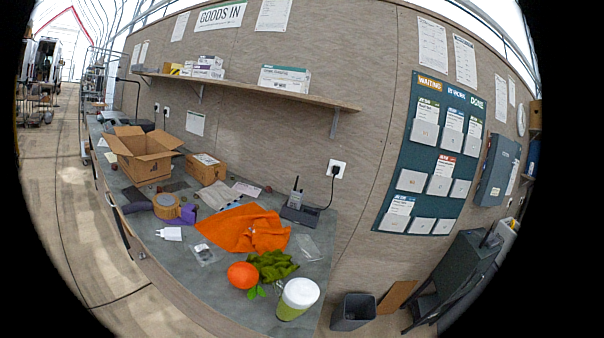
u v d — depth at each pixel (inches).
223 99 41.18
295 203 26.22
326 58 32.10
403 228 24.01
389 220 25.56
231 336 12.99
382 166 27.83
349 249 29.11
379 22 27.64
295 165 34.34
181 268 11.09
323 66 32.34
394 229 24.85
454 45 20.24
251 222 23.11
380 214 27.04
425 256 20.58
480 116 17.32
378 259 26.05
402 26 25.66
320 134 32.55
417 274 20.19
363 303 22.93
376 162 28.33
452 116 21.18
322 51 32.37
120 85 76.73
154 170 24.70
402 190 25.61
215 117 42.12
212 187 30.08
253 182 37.53
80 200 27.74
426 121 23.91
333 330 17.32
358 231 28.76
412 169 25.06
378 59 28.19
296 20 34.35
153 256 10.76
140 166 21.63
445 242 18.52
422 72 24.53
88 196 33.60
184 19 49.30
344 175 30.62
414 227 22.92
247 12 39.15
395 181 26.37
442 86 22.41
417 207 23.78
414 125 24.70
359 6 29.04
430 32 22.82
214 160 34.78
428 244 21.01
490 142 14.61
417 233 22.34
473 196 16.62
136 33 70.15
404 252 23.58
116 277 14.41
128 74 70.21
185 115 46.83
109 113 45.47
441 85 22.49
